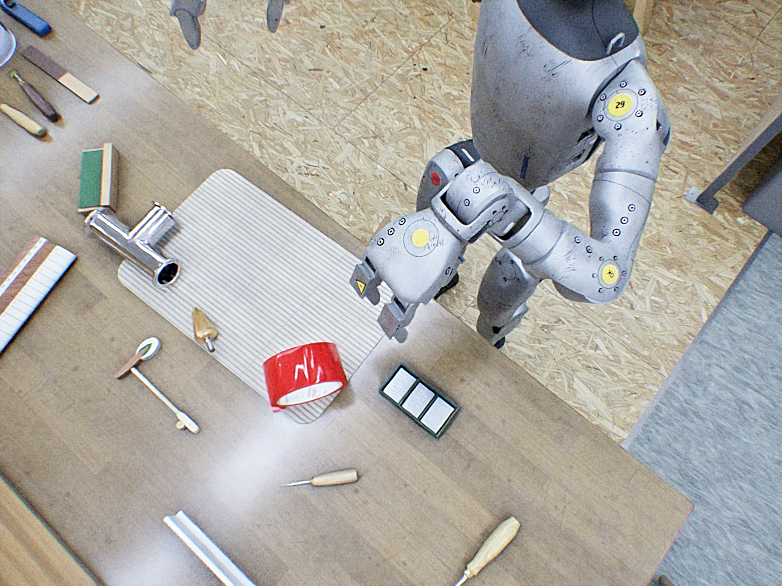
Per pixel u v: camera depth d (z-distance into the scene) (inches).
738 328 66.84
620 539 27.60
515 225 24.07
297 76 78.80
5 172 34.25
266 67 79.26
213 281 31.85
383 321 23.15
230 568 26.67
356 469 28.54
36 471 28.23
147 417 29.26
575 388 63.95
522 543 27.46
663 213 72.14
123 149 34.98
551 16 24.64
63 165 34.50
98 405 29.43
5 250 32.44
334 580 26.74
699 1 85.14
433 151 74.83
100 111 35.95
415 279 21.30
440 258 21.09
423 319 31.42
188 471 28.36
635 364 65.06
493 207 20.58
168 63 79.20
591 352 65.47
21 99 36.17
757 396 64.00
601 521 27.88
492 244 70.15
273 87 78.06
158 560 26.91
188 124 35.72
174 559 26.94
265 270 32.15
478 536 27.53
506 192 20.57
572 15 24.18
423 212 21.69
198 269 32.09
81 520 27.47
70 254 31.76
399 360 30.57
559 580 26.92
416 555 27.19
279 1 23.93
